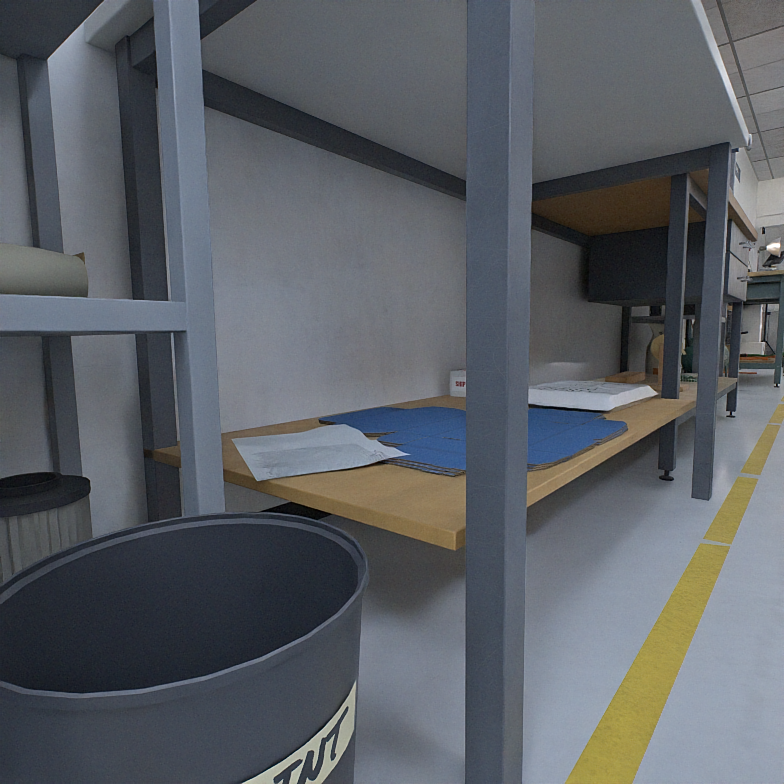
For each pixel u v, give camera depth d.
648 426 0.975
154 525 0.434
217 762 0.247
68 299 0.410
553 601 0.819
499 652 0.440
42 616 0.356
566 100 0.980
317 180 1.141
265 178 1.036
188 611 0.447
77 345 0.792
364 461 0.710
